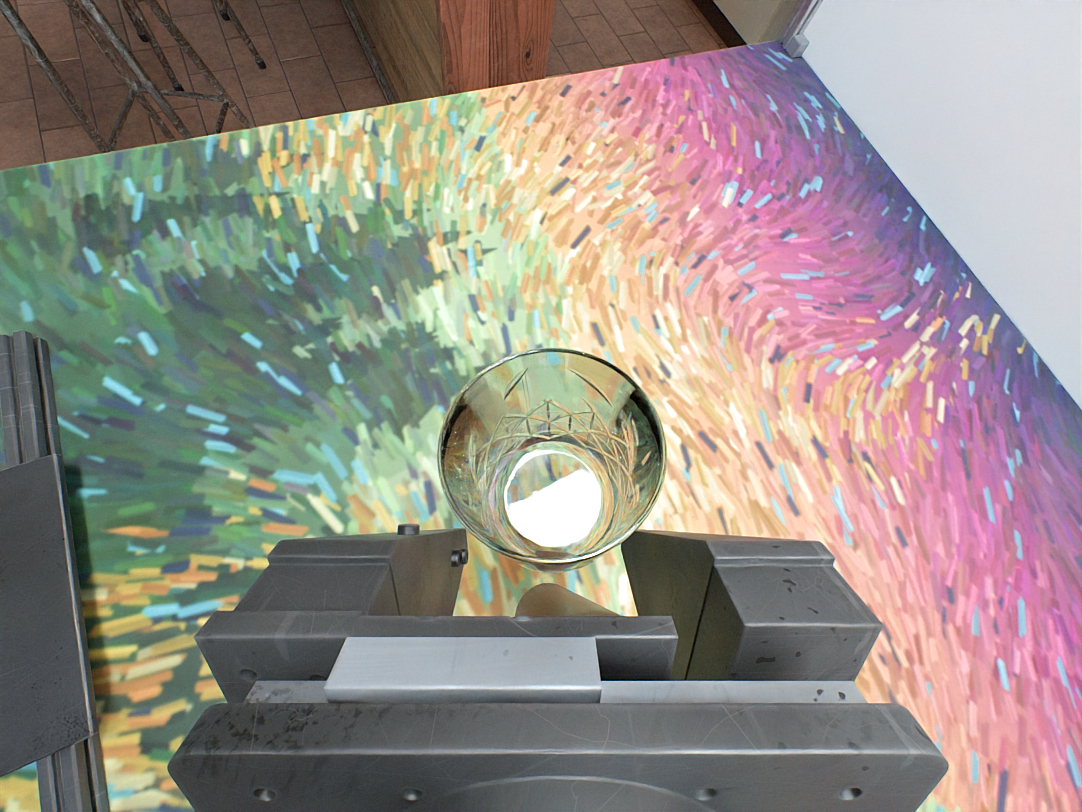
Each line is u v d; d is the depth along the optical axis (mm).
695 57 569
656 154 502
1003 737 346
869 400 432
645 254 453
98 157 404
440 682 60
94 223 383
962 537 397
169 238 388
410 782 55
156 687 285
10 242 367
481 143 472
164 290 372
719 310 443
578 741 54
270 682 65
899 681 349
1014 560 397
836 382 434
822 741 54
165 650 291
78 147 1292
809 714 57
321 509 333
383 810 58
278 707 57
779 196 507
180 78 1424
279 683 65
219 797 57
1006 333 486
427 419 366
